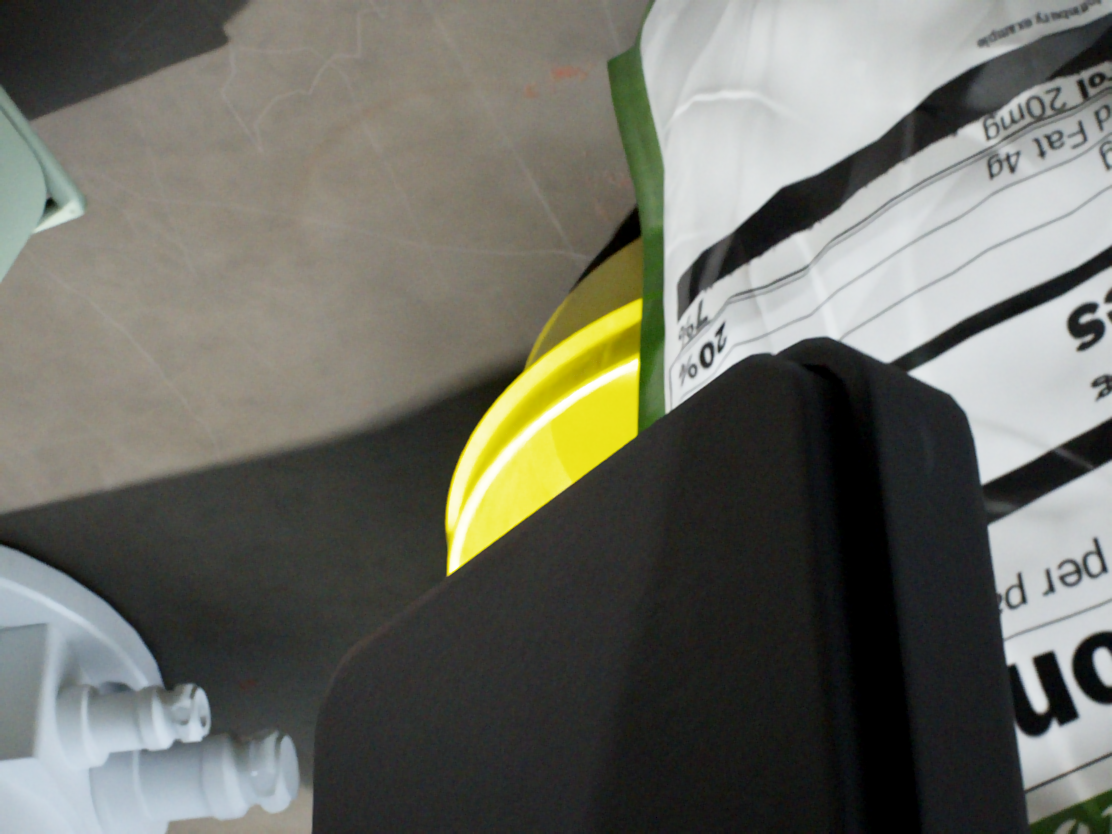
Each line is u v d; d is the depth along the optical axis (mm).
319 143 398
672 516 79
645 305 343
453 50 384
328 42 381
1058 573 259
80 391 445
